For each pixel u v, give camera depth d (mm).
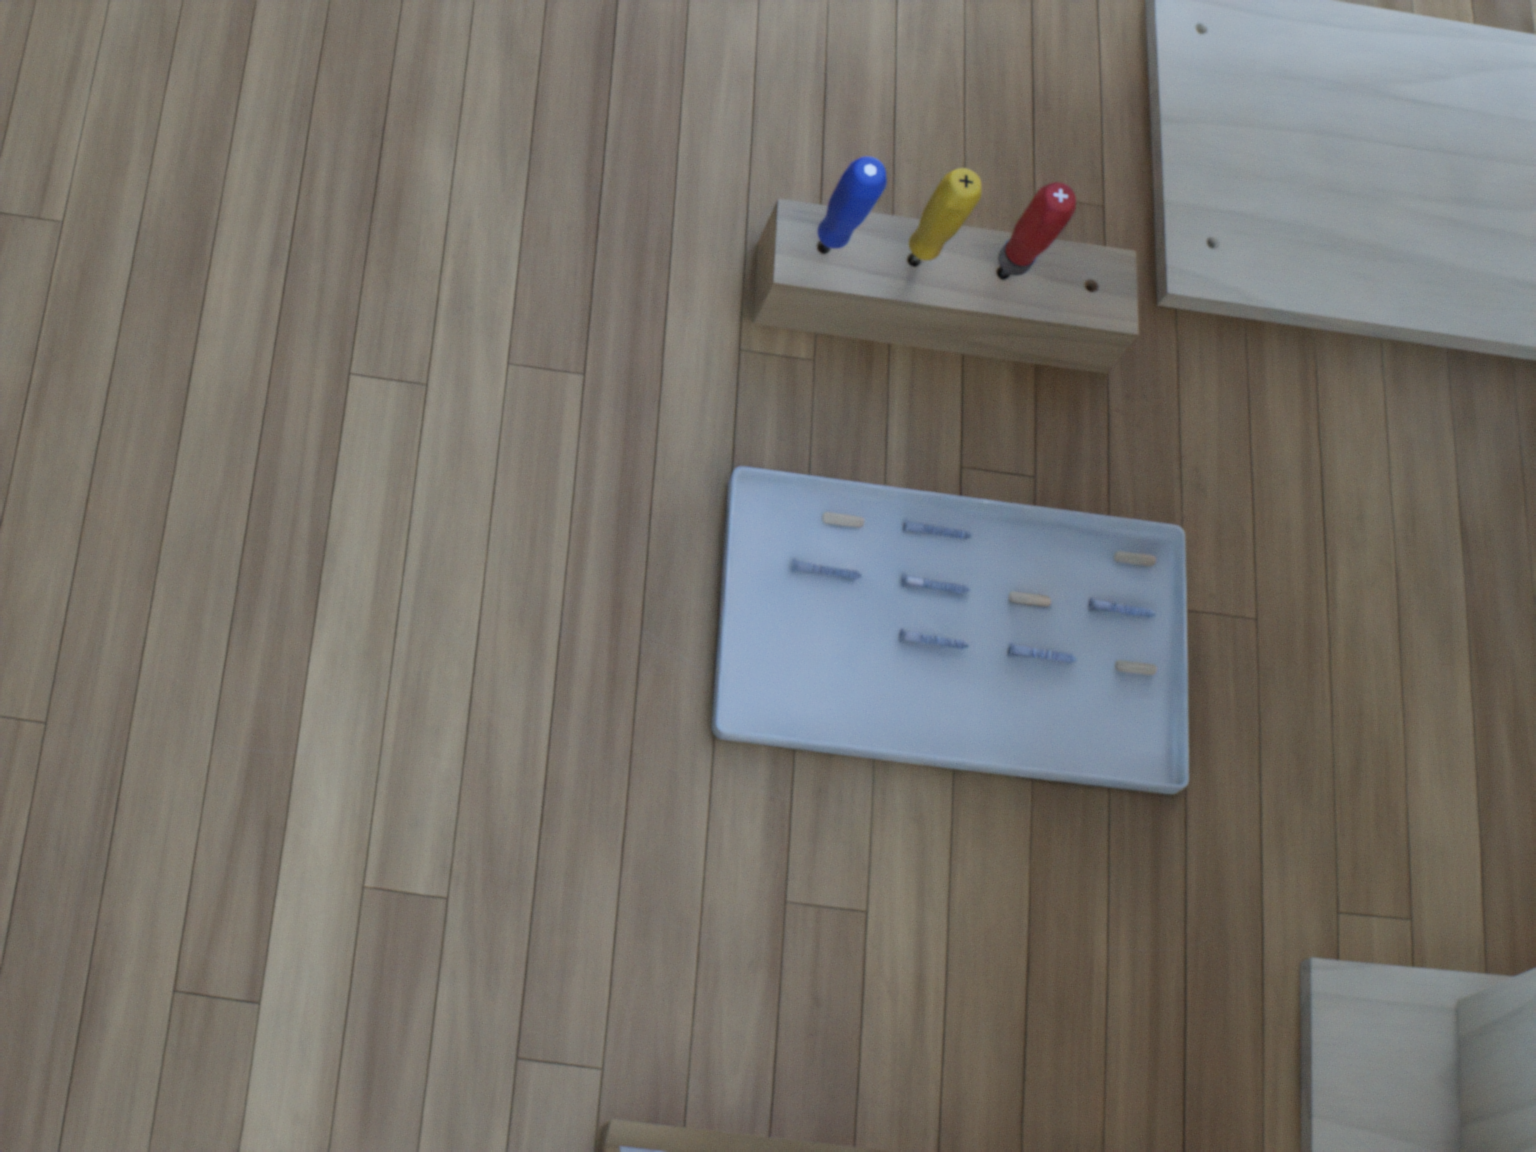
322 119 1883
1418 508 1778
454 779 1644
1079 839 1645
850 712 1678
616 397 1786
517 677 1681
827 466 1769
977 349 1810
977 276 1771
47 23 1909
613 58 1924
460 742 1657
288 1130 1527
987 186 1889
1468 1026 1559
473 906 1603
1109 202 1889
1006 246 1739
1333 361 1834
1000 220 1876
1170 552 1747
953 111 1920
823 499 1753
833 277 1764
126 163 1855
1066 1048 1576
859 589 1722
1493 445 1807
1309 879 1638
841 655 1698
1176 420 1802
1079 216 1881
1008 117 1921
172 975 1570
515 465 1756
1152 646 1713
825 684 1687
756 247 1852
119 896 1593
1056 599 1726
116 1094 1532
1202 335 1838
